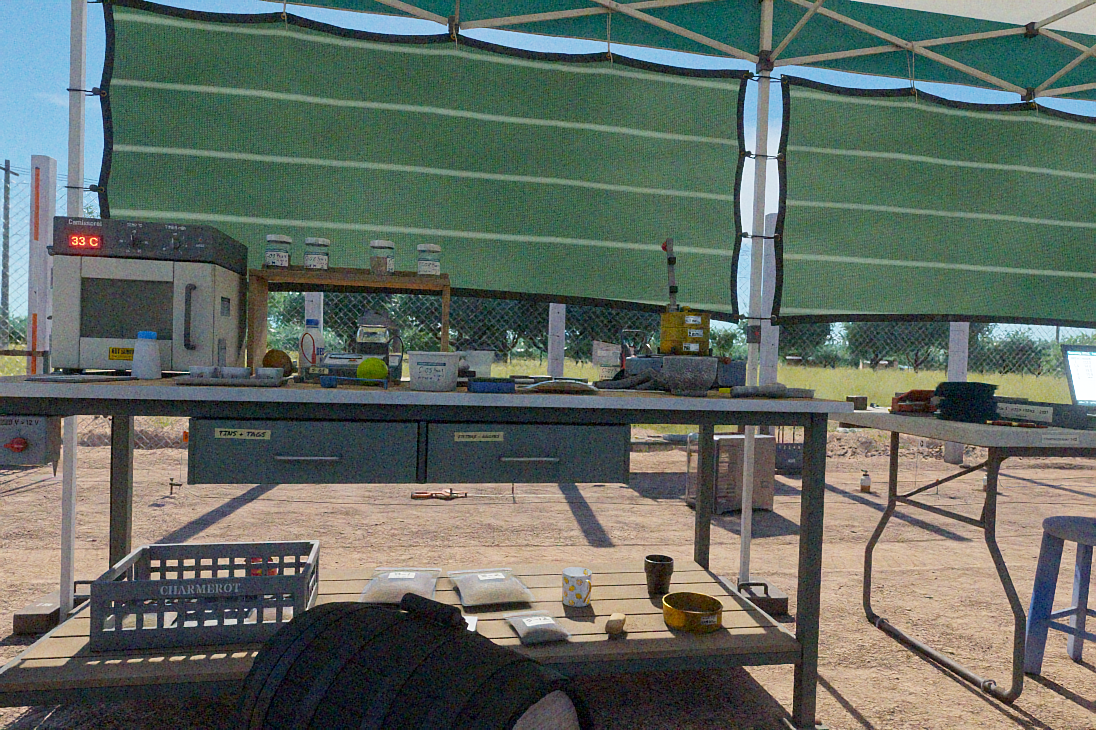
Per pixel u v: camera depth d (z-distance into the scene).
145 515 3.477
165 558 1.771
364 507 3.813
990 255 2.623
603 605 1.859
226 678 1.411
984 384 1.884
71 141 2.048
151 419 6.835
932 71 2.632
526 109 2.291
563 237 2.312
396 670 0.931
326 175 2.161
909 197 2.552
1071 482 5.535
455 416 1.485
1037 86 2.723
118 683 1.373
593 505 4.064
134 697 1.380
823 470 1.647
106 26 2.067
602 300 2.355
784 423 1.630
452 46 2.236
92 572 2.600
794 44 2.521
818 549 1.649
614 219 2.361
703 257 2.428
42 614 2.038
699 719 1.687
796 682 1.675
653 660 1.584
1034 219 2.657
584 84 2.330
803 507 1.667
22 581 2.479
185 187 2.093
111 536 1.945
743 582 2.425
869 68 2.586
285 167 2.146
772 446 4.071
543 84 2.308
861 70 2.581
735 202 2.455
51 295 5.020
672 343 2.065
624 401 1.508
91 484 4.175
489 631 1.661
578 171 2.313
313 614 1.107
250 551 1.816
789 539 3.437
